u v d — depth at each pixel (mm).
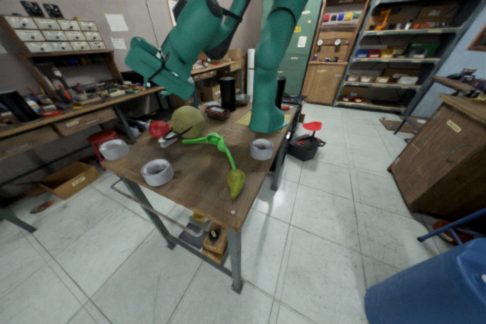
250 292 907
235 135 749
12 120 1092
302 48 2967
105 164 589
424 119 2044
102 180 1679
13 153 1028
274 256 1056
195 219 1288
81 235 1199
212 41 457
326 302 866
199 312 845
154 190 496
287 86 3470
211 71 2613
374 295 801
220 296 896
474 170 964
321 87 3199
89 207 1404
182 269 1006
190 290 920
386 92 3141
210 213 412
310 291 905
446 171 1044
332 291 903
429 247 1081
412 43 2530
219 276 972
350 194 1461
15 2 1261
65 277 984
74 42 1435
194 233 415
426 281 561
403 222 1230
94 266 1030
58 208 1402
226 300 881
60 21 1330
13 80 1347
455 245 1088
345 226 1214
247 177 517
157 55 428
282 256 1055
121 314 845
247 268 1003
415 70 2684
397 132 2306
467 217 881
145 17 2150
